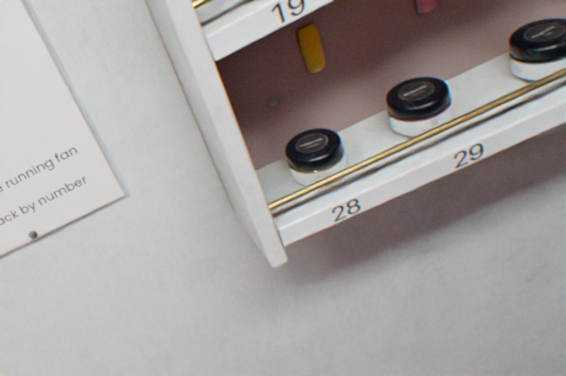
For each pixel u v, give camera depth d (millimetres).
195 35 302
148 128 413
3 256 463
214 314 510
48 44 377
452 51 384
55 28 372
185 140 420
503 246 491
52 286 482
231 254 477
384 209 463
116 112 405
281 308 512
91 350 524
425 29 375
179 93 401
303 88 391
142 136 416
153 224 456
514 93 335
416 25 374
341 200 364
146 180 435
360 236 476
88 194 433
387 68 388
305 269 490
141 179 434
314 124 406
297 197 361
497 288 517
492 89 369
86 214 447
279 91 391
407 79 393
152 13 360
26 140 407
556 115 341
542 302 530
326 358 549
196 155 427
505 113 350
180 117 410
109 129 411
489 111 357
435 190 457
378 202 365
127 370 540
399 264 494
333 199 367
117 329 512
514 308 531
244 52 376
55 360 527
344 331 532
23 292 484
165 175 434
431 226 475
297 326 525
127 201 444
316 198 374
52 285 482
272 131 407
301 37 370
